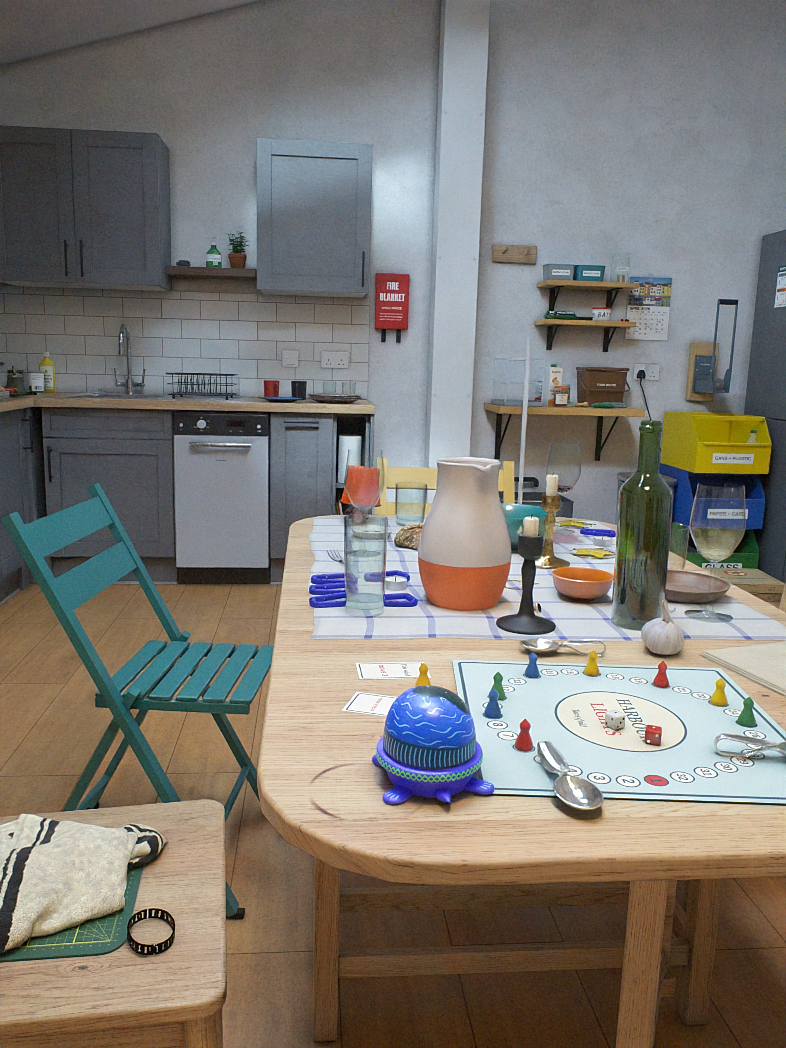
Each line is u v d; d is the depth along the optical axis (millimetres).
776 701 981
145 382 4537
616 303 4684
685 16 4433
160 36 4239
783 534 4412
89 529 1859
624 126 4511
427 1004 1502
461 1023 1460
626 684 1014
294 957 1611
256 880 1846
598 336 4709
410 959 1408
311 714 910
